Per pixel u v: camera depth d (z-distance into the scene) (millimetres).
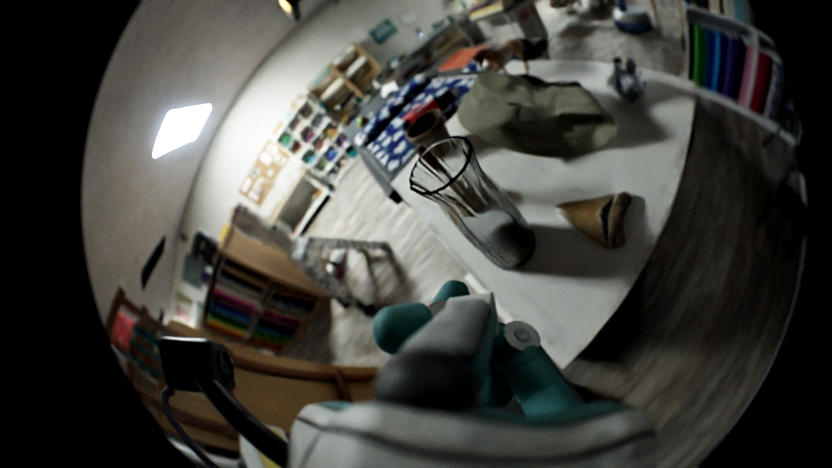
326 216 3526
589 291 216
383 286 1770
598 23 2047
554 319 224
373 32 3209
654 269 716
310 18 2461
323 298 2085
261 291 1633
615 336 686
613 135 296
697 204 654
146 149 589
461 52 1118
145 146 558
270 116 2928
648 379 448
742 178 416
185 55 574
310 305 2060
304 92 3111
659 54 1168
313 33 2652
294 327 2013
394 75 1415
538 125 334
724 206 504
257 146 2995
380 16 3102
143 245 808
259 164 3135
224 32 902
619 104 313
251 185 3173
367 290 1861
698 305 453
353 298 1586
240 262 1388
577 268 241
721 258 440
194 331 408
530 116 335
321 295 2053
